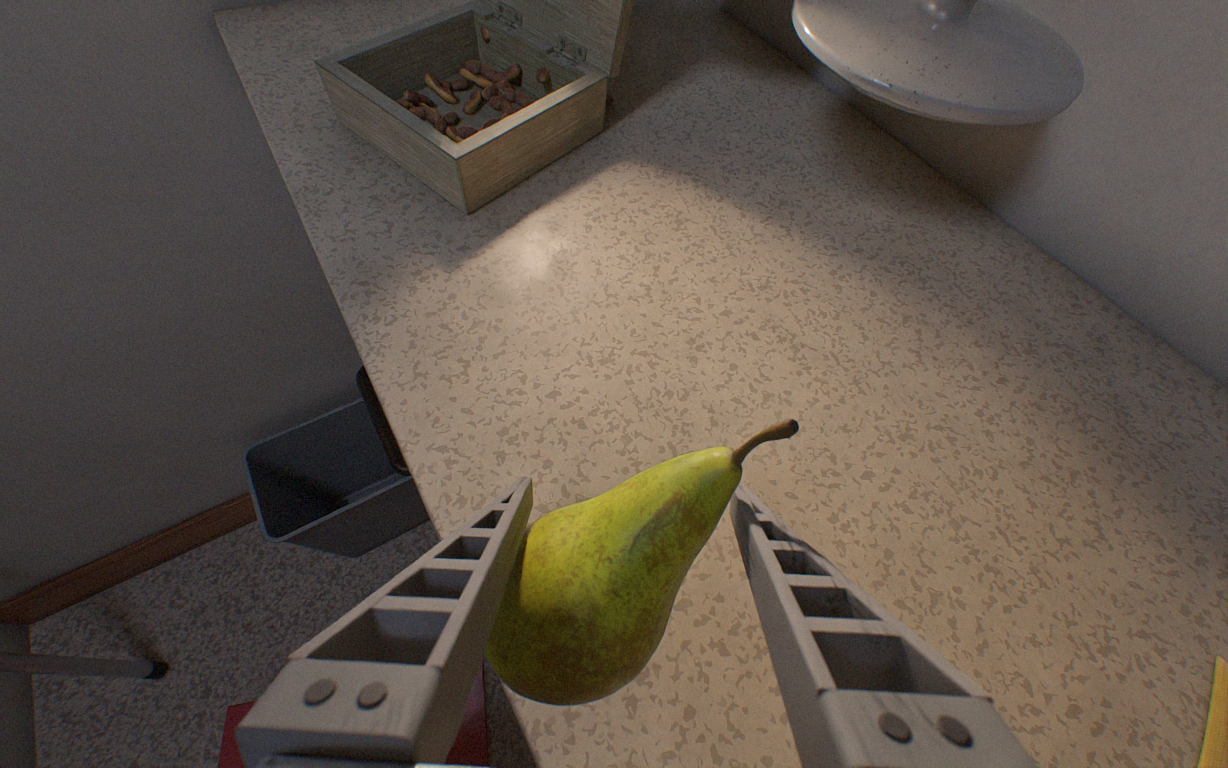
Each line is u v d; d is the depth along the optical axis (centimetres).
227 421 78.9
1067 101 23.2
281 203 56.8
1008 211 36.3
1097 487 25.7
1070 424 27.6
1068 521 24.6
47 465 67.6
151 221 51.2
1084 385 29.1
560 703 13.5
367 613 9.7
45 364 56.8
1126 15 27.5
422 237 30.4
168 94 44.1
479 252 30.2
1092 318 32.1
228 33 39.7
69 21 37.7
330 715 7.5
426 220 31.1
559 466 23.6
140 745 83.7
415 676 8.2
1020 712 20.1
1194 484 26.3
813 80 44.3
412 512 96.4
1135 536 24.5
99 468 72.7
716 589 21.4
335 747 7.4
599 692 13.2
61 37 38.1
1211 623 22.6
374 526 91.6
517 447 23.9
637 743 18.4
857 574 22.3
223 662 90.7
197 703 87.3
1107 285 33.2
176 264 55.9
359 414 89.6
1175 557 24.1
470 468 23.2
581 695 13.1
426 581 11.1
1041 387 28.8
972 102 22.2
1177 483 26.3
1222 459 27.3
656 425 25.2
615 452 24.3
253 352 71.1
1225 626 22.6
